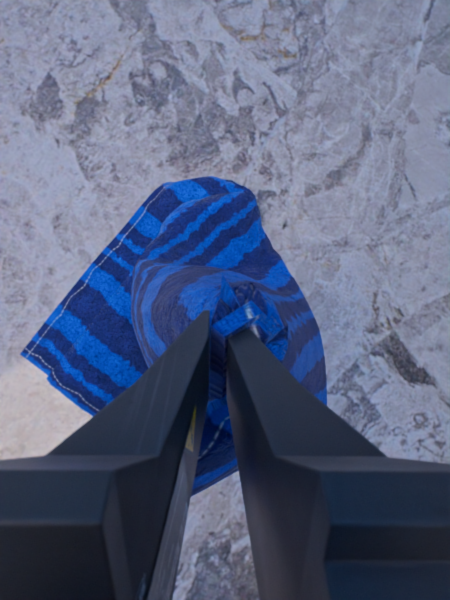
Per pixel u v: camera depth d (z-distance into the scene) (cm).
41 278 33.5
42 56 35.4
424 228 36.9
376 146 37.3
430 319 36.0
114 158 35.0
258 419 8.2
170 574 8.7
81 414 32.6
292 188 36.2
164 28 36.7
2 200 33.8
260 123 36.5
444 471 5.2
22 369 32.6
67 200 34.3
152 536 7.2
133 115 35.6
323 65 37.6
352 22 38.4
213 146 35.9
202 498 32.8
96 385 31.8
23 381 32.5
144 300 21.7
